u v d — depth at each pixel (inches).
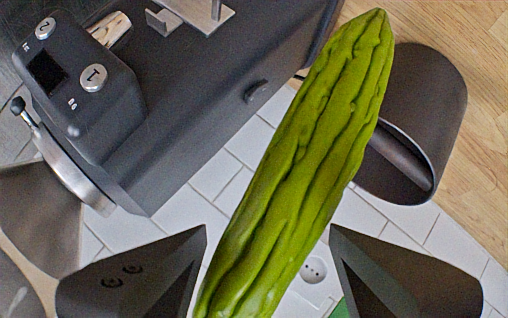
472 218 19.36
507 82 11.34
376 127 13.31
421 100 11.56
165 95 10.01
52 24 7.74
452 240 20.62
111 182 9.35
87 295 2.64
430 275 3.06
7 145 13.35
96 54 7.76
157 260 3.72
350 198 20.66
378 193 15.23
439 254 20.16
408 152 13.17
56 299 2.57
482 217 18.53
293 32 12.54
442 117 11.66
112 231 18.00
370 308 4.18
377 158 16.07
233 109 13.00
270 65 13.00
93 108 7.34
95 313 2.55
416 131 10.98
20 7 9.39
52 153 9.43
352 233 4.85
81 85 7.42
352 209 20.44
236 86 11.59
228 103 12.05
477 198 17.75
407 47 13.41
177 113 10.16
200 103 10.60
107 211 11.17
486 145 14.63
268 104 22.05
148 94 9.91
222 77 10.89
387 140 13.23
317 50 16.36
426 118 11.30
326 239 19.61
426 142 11.01
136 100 8.53
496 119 13.11
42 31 7.62
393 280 3.15
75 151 9.19
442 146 11.50
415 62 12.59
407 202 14.03
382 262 3.61
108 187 9.60
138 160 9.64
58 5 11.40
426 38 12.99
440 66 12.51
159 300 4.29
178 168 12.37
